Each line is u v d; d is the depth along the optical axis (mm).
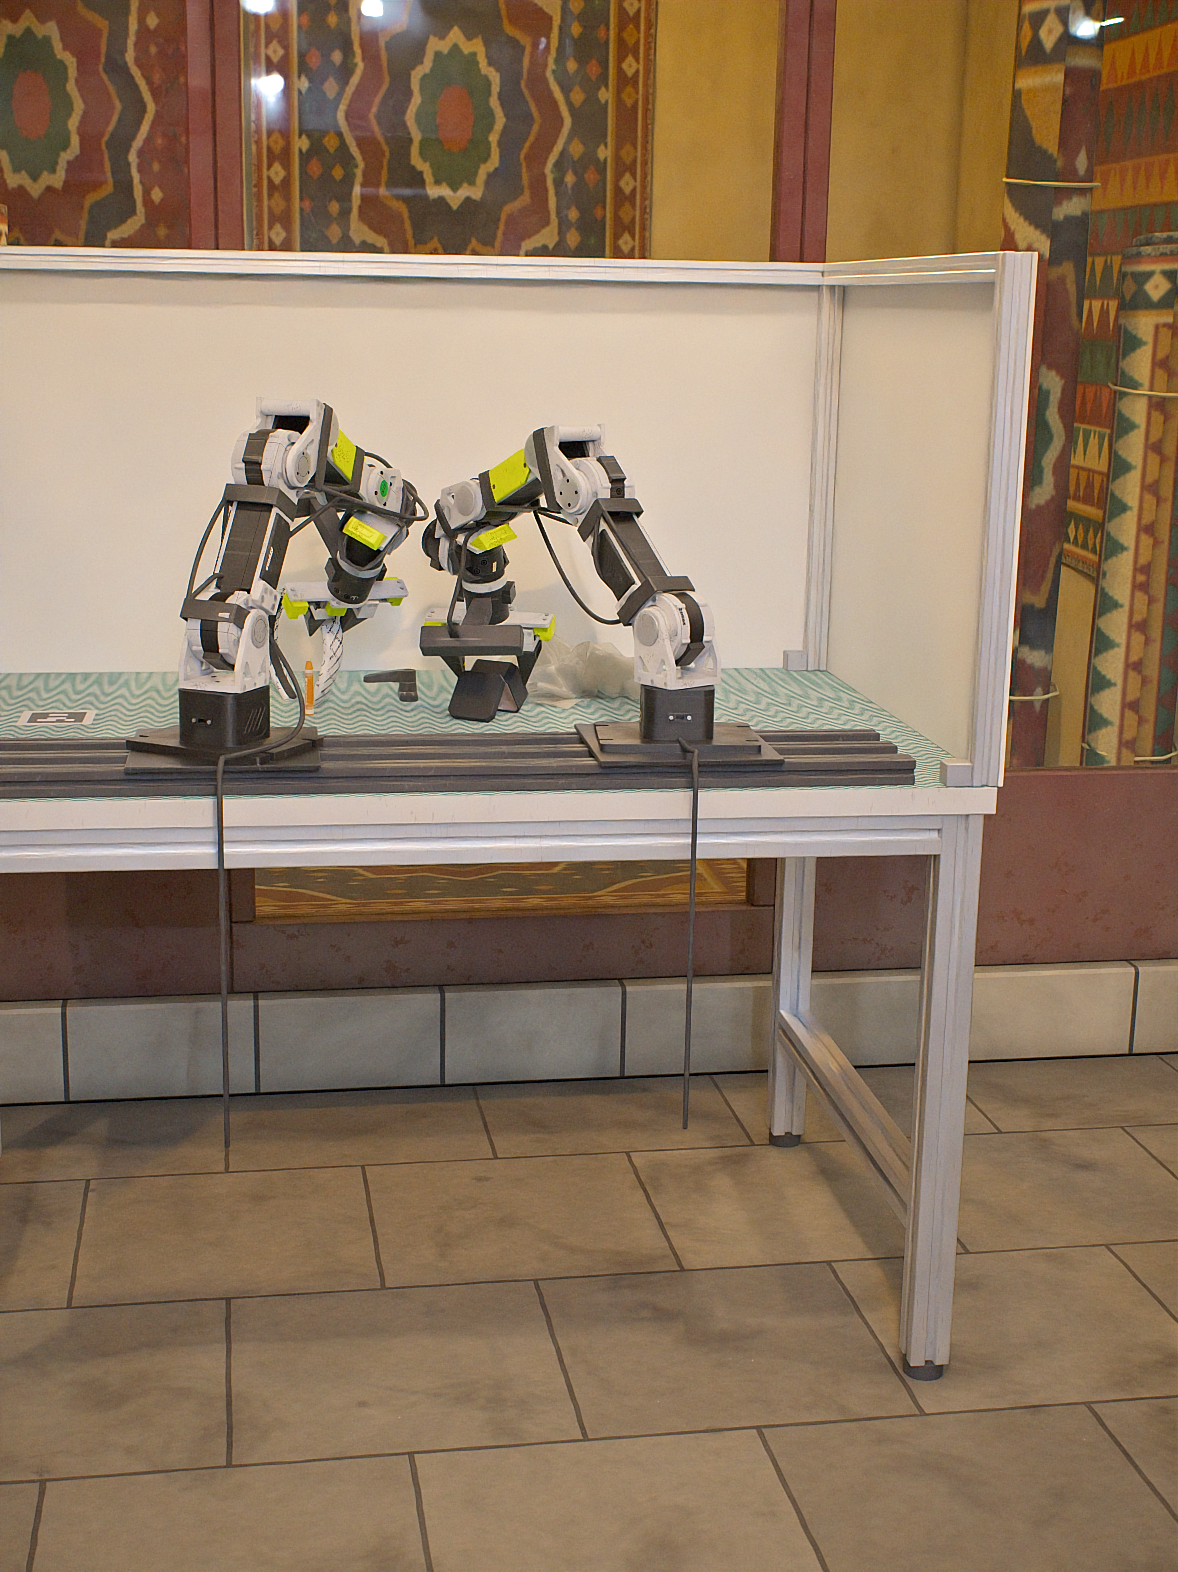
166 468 2873
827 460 2978
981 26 5217
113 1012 3274
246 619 2234
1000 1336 2602
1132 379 3864
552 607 2994
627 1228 2888
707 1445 2341
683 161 5283
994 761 2313
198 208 3062
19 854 2200
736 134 5290
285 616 2943
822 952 3498
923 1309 2468
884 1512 2216
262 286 2837
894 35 5301
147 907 3286
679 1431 2369
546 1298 2680
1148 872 3566
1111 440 3935
